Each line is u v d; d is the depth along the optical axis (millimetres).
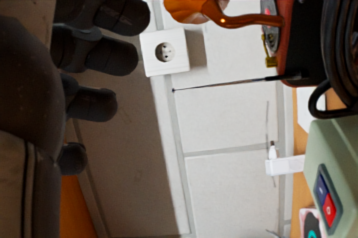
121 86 603
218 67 581
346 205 201
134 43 574
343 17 103
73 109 181
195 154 643
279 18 227
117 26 152
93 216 710
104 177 671
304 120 492
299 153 563
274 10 241
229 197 670
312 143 282
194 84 595
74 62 170
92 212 706
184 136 630
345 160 227
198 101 605
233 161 641
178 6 270
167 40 533
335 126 264
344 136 248
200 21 297
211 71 585
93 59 172
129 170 661
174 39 532
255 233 701
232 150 636
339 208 208
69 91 176
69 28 159
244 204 674
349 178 211
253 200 670
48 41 57
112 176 669
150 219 701
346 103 141
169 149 640
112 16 146
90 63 174
